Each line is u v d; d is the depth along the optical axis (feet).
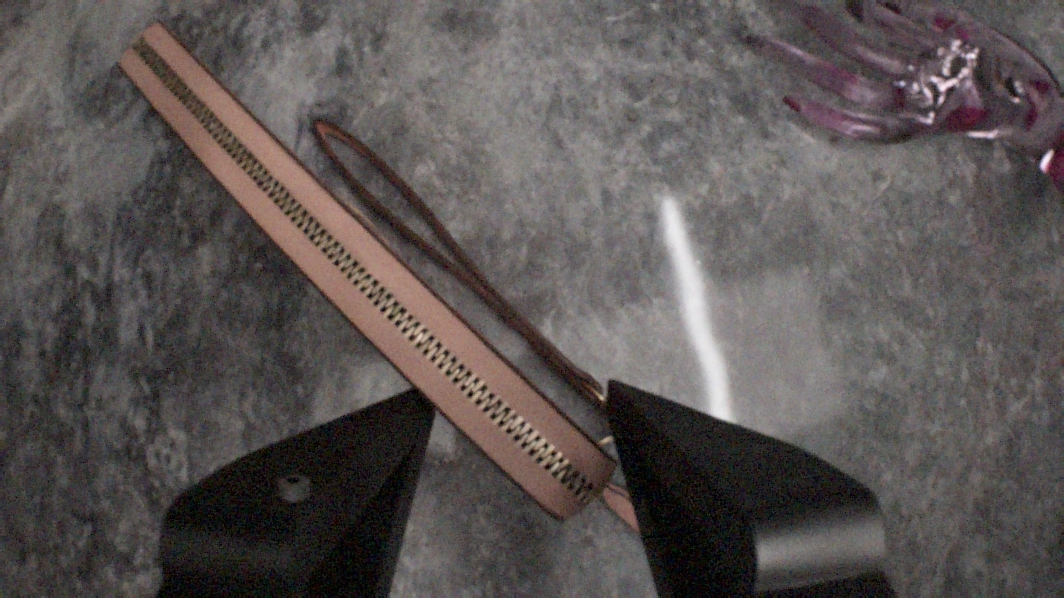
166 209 0.747
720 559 0.337
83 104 0.784
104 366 0.714
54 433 0.701
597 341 0.700
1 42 0.818
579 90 0.753
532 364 0.698
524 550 0.664
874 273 0.702
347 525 0.283
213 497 0.238
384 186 0.740
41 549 0.674
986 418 0.664
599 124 0.744
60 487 0.688
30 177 0.768
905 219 0.712
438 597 0.657
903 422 0.670
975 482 0.651
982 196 0.714
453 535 0.669
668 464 0.326
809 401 0.680
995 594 0.623
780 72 0.750
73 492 0.687
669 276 0.710
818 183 0.723
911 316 0.691
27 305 0.733
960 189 0.716
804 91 0.745
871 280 0.700
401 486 0.386
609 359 0.696
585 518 0.667
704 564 0.335
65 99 0.788
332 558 0.341
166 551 0.217
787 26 0.762
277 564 0.217
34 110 0.788
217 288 0.726
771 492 0.243
